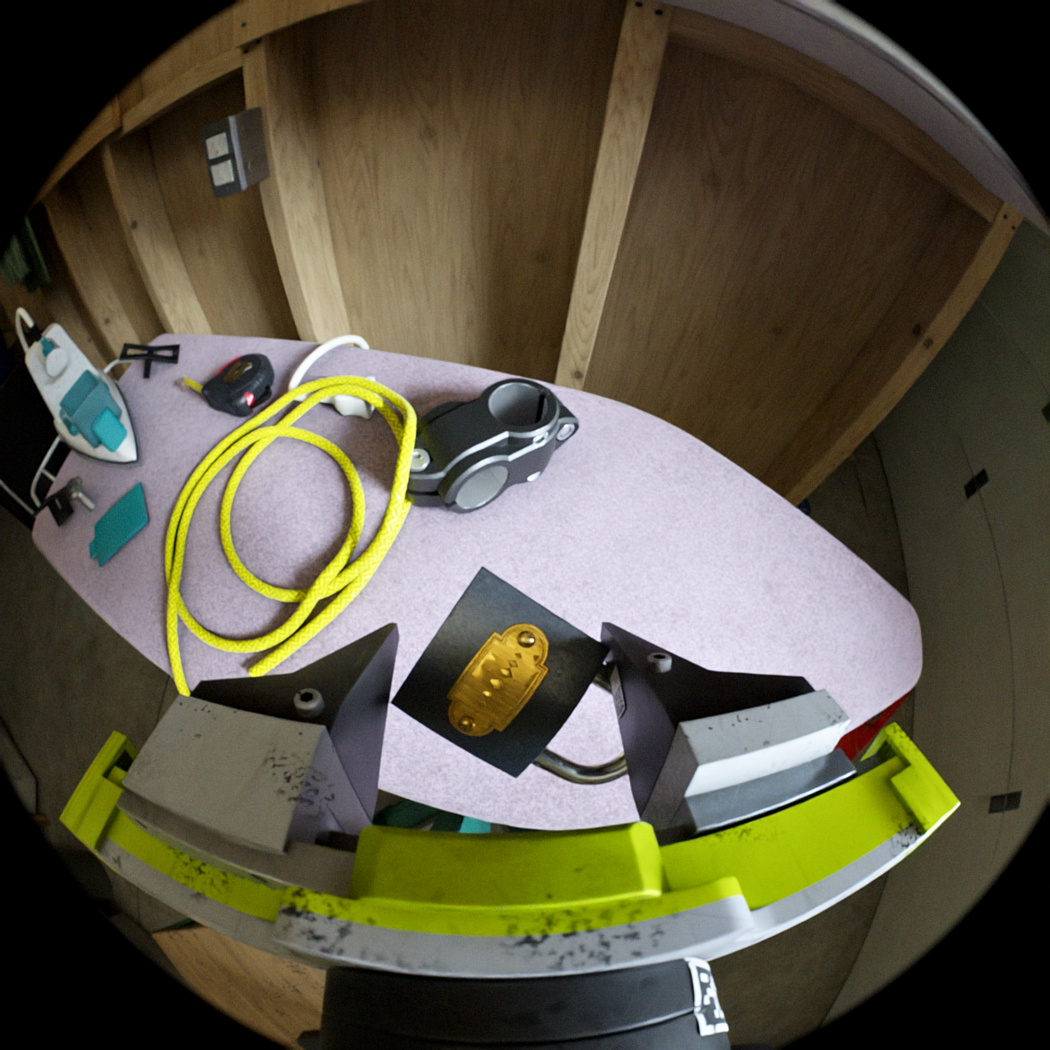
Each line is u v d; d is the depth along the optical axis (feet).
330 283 1.722
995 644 2.382
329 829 0.176
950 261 0.736
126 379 1.149
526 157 1.158
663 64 0.715
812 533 1.090
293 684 0.249
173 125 0.782
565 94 0.902
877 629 0.950
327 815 0.179
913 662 0.898
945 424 3.904
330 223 1.488
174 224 1.383
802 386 1.715
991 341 2.739
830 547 1.073
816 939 1.963
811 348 1.523
